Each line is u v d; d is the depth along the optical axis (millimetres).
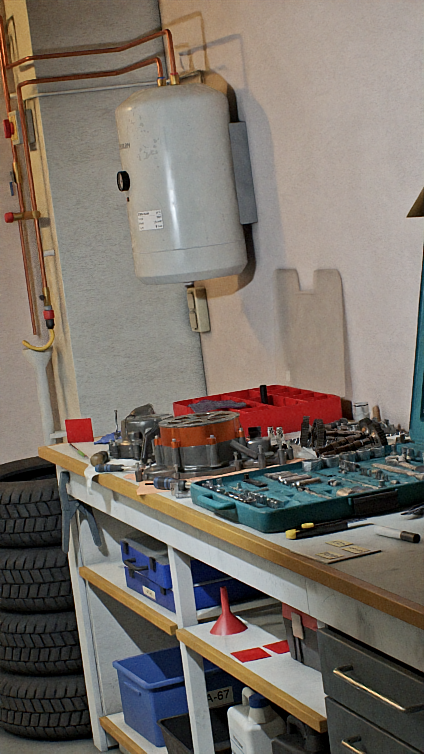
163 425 4050
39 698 4967
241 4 4865
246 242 5124
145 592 4305
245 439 4055
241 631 3881
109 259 5531
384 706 2881
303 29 4489
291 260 4816
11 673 5079
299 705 3299
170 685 4491
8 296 5707
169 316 5617
